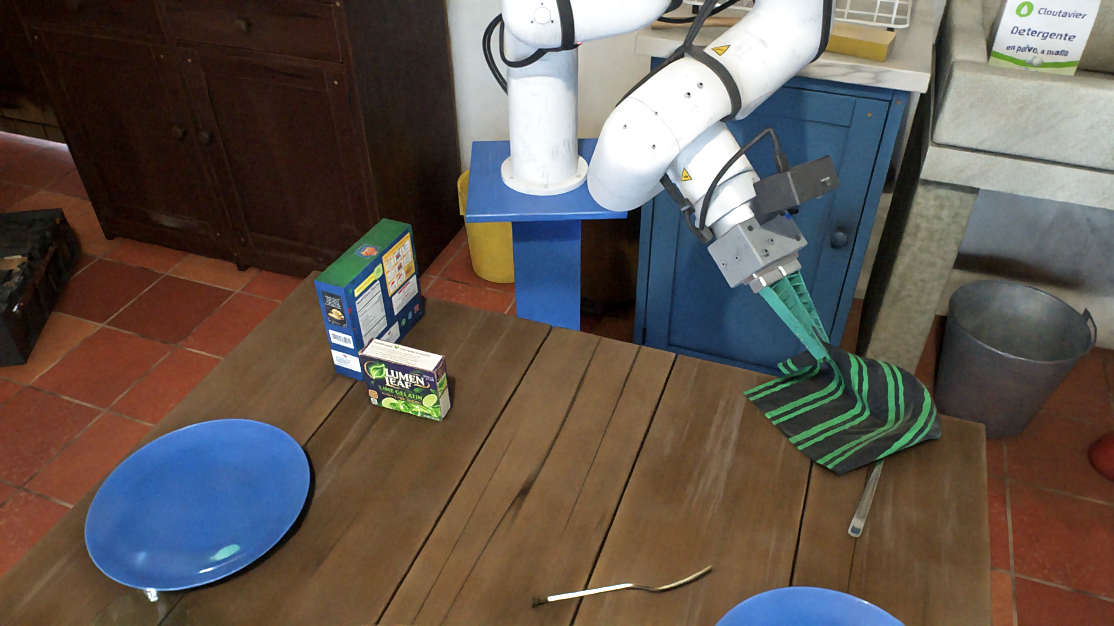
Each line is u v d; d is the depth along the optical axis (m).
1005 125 1.354
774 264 0.833
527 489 0.791
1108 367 2.037
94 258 2.435
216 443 0.824
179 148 2.170
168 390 1.994
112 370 2.051
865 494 0.775
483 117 2.332
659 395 0.891
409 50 2.022
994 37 1.481
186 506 0.768
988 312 1.922
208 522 0.754
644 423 0.857
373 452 0.828
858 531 0.746
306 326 0.984
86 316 2.220
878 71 1.342
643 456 0.822
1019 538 1.647
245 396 0.891
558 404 0.880
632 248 2.116
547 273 1.239
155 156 2.222
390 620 0.684
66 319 2.210
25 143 3.021
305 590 0.706
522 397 0.888
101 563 0.705
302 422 0.861
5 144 3.017
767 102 1.464
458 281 2.334
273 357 0.941
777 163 0.768
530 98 1.067
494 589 0.706
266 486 0.786
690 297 1.793
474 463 0.816
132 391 1.992
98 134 2.249
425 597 0.700
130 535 0.740
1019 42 1.463
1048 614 1.515
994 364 1.709
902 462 0.814
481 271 2.327
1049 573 1.583
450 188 2.411
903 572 0.716
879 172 1.470
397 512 0.770
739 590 0.704
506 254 2.256
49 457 1.827
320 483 0.797
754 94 0.856
